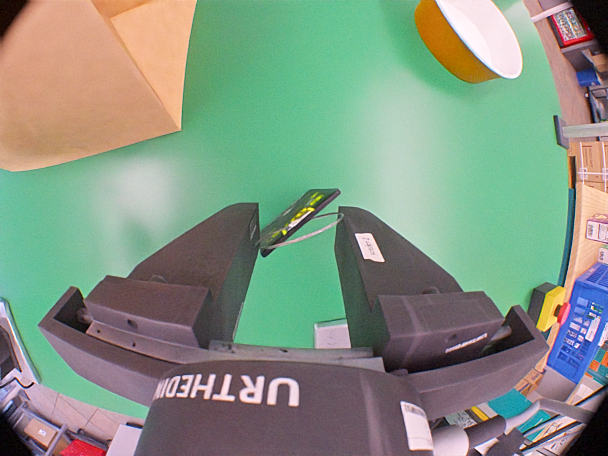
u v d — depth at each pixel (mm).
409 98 206
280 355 52
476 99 219
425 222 226
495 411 1155
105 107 107
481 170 231
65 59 55
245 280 96
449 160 222
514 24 218
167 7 134
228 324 70
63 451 587
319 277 216
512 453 57
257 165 195
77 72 68
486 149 229
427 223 226
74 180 167
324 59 190
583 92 1430
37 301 169
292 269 211
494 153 232
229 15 169
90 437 990
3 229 147
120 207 180
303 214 134
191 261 75
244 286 94
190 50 170
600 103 1256
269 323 215
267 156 195
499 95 225
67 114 90
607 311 216
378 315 52
